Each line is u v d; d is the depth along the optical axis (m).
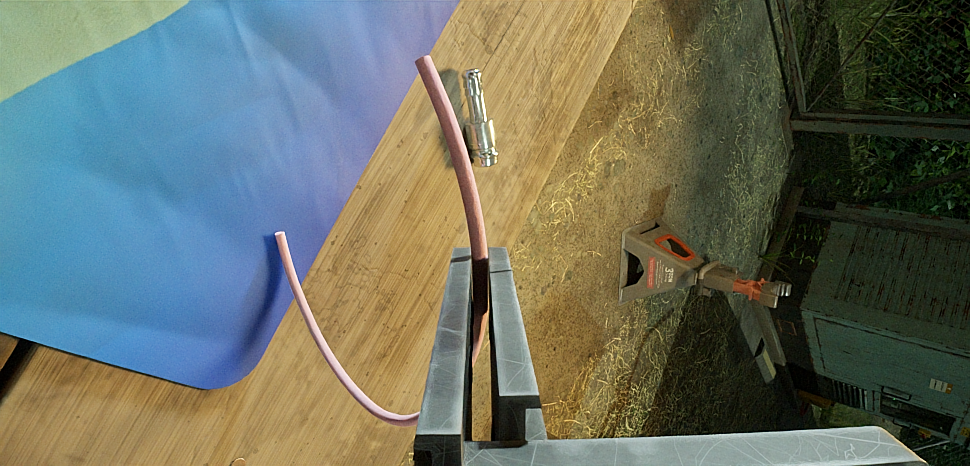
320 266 0.234
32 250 0.159
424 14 0.247
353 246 0.244
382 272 0.258
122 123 0.171
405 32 0.241
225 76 0.191
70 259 0.167
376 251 0.254
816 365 3.569
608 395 2.133
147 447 0.195
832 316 2.864
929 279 2.670
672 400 2.613
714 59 2.266
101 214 0.172
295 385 0.236
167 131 0.181
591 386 2.024
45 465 0.172
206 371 0.206
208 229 0.197
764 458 0.055
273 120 0.207
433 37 0.253
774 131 2.964
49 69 0.154
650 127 1.982
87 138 0.165
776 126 2.974
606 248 1.916
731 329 3.038
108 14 0.162
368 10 0.226
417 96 0.254
